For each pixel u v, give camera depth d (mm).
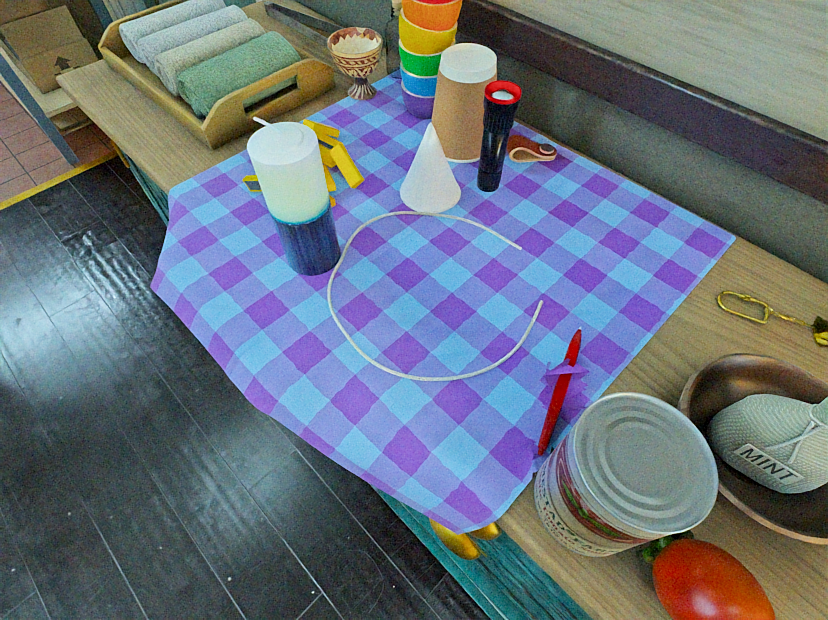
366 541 1110
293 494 1170
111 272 1577
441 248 502
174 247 500
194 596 1045
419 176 511
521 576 516
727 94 460
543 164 584
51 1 1847
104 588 1053
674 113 494
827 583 327
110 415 1287
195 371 1365
